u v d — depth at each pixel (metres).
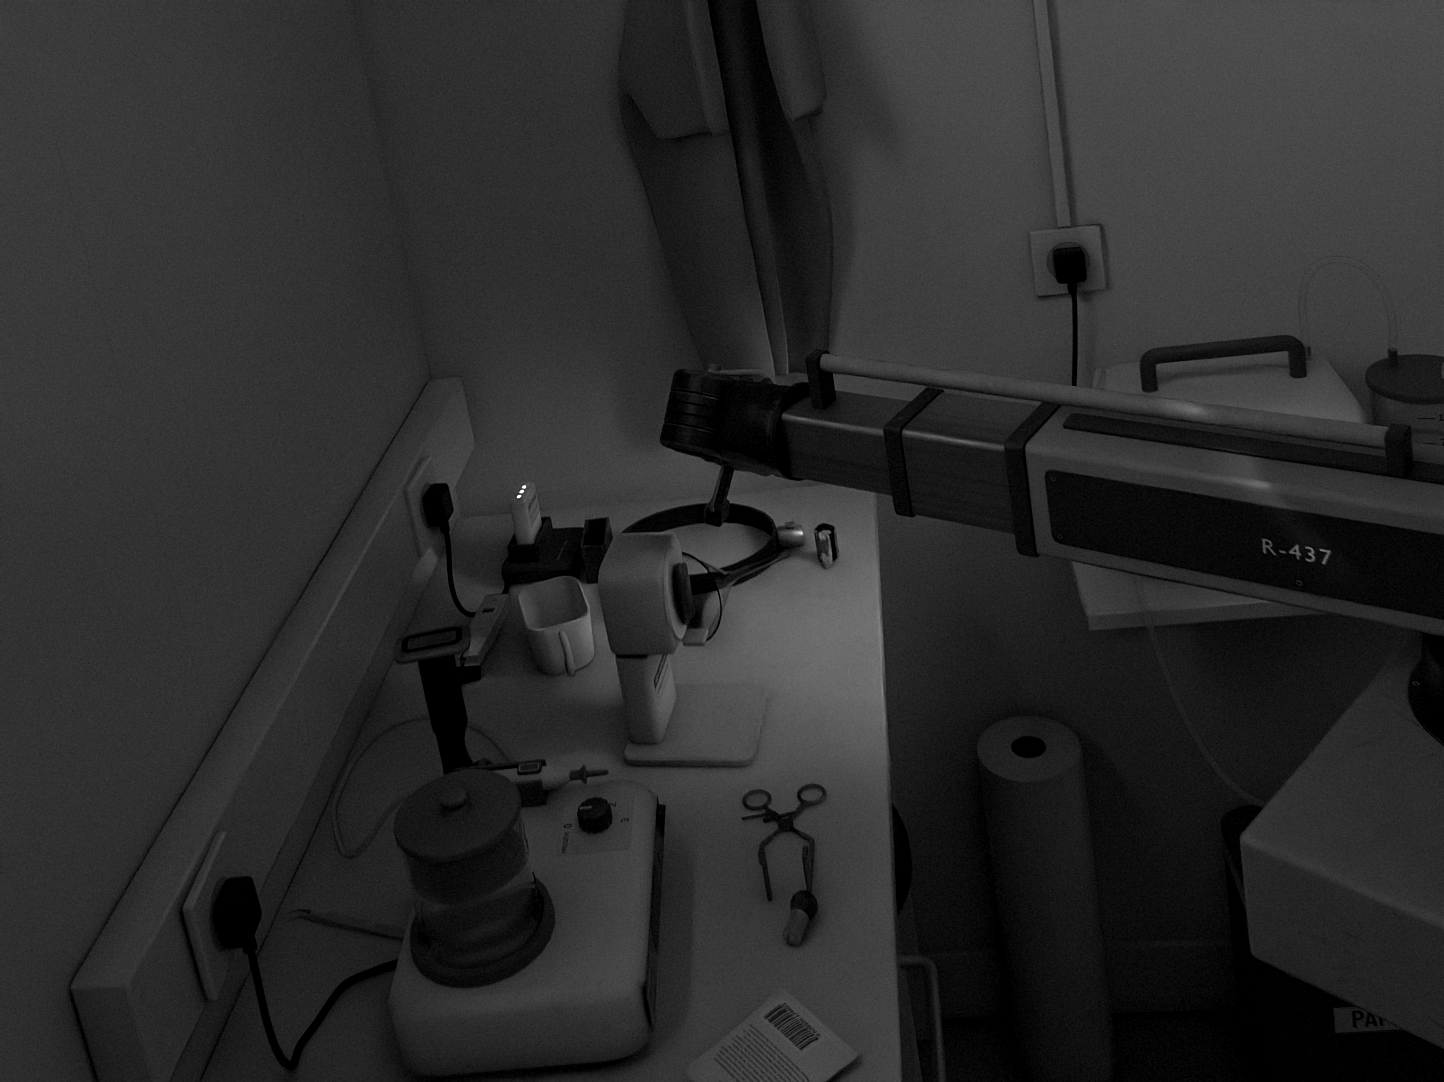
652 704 1.522
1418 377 1.707
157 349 1.331
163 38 1.419
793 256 1.943
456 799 1.205
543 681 1.684
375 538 1.648
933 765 2.108
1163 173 1.863
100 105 1.290
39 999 1.050
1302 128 1.829
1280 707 2.019
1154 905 2.118
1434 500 0.994
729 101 1.842
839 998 1.208
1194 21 1.814
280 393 1.572
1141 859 2.103
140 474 1.275
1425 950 0.882
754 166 1.853
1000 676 2.061
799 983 1.229
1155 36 1.824
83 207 1.242
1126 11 1.821
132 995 1.077
